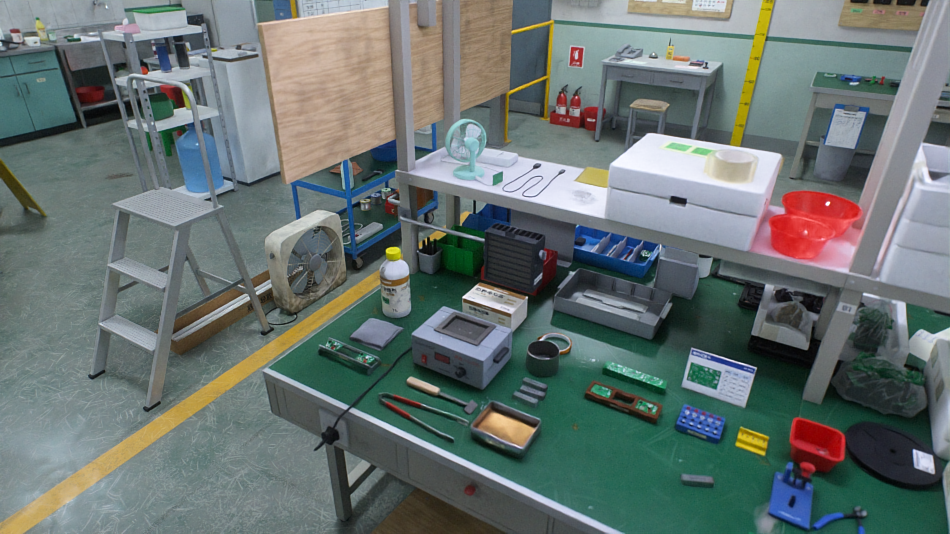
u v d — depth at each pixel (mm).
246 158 4521
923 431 1342
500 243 1582
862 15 4698
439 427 1339
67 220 4039
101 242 3757
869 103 4363
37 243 3737
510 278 1615
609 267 1975
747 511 1150
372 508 2031
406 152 1742
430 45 1774
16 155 5205
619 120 6065
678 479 1216
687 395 1441
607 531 1107
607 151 5458
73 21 6090
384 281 1666
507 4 2110
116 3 6403
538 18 6057
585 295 1826
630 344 1619
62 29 6018
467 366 1426
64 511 2008
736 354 1585
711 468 1242
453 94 1881
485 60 2076
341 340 1623
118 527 1956
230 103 4310
